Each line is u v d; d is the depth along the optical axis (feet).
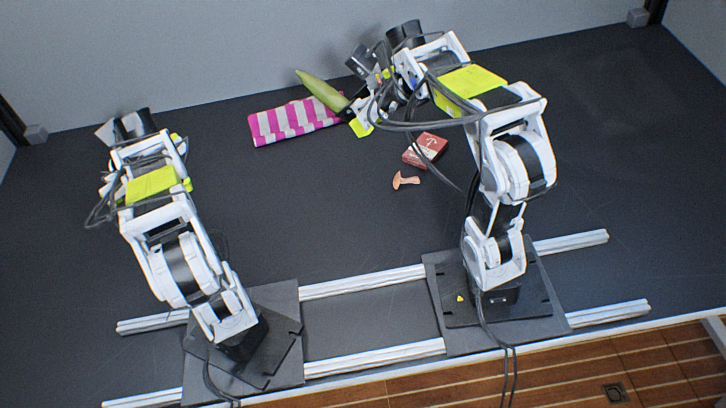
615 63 4.309
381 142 4.057
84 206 4.023
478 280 2.752
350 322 3.083
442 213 3.524
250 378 2.812
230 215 3.764
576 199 3.454
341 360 2.865
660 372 4.971
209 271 2.004
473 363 5.265
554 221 3.362
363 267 3.323
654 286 2.980
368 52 2.741
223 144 4.288
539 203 3.472
